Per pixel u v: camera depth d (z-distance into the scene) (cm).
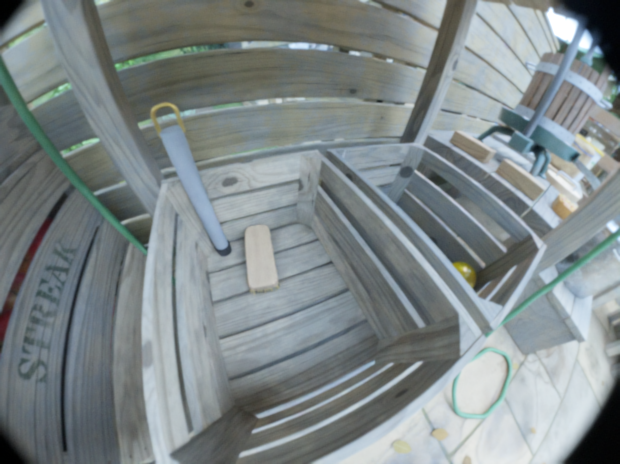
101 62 13.6
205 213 30.6
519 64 44.2
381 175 47.8
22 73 10.9
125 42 18.6
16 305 9.0
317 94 40.4
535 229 28.4
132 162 24.9
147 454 15.6
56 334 12.9
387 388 15.8
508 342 42.5
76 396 11.4
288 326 32.3
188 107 32.5
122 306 27.9
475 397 33.7
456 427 29.3
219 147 42.2
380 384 16.9
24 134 11.6
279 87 36.4
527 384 31.2
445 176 38.4
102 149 29.8
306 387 25.5
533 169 33.9
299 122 44.9
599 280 19.5
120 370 20.9
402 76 42.1
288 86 36.8
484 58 40.7
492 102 60.7
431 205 44.6
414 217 51.3
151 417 8.7
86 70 12.9
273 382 25.9
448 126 64.9
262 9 23.0
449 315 15.6
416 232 21.3
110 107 17.8
